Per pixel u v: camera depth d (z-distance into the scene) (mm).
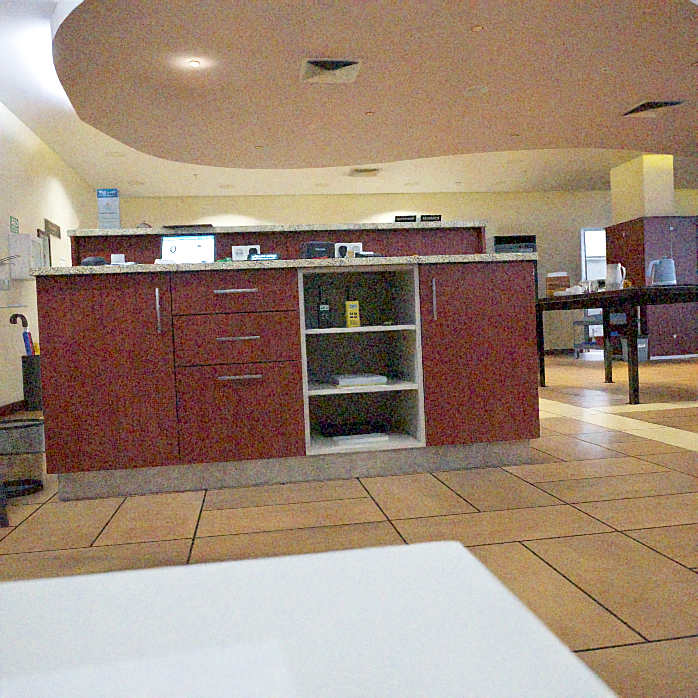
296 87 5325
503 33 4490
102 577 274
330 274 3056
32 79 5403
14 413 5767
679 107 6278
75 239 3048
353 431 3005
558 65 5104
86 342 2523
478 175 9748
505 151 8428
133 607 242
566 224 11227
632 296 4529
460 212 10944
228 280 2599
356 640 209
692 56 5032
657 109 6228
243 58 4710
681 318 8965
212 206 10341
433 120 6357
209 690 182
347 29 4326
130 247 3119
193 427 2589
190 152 7087
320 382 3081
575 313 11279
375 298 3281
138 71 4852
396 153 7521
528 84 5491
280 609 235
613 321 8839
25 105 5991
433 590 245
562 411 4364
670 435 3330
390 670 190
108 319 2534
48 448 2509
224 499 2461
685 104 6194
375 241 3294
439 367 2734
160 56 4609
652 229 8879
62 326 2509
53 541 2037
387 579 258
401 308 2986
